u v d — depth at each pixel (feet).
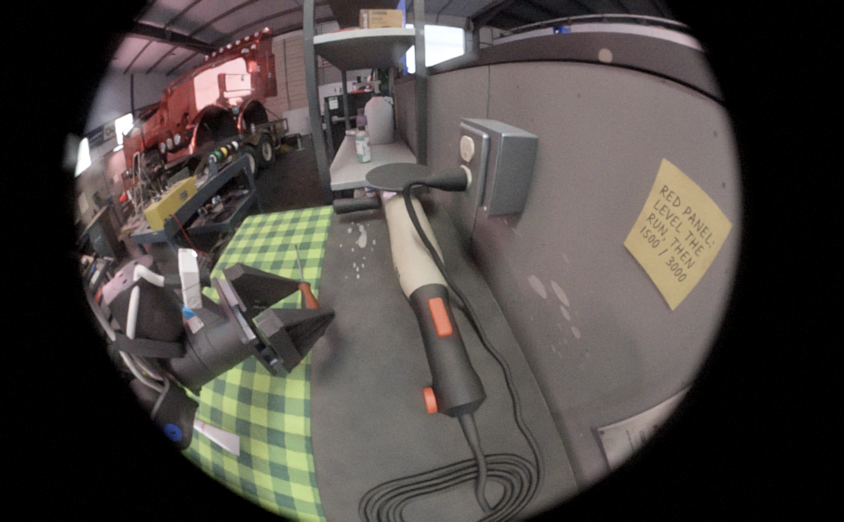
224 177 3.313
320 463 0.290
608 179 0.389
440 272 0.905
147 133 3.502
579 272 0.514
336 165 2.654
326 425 0.459
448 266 1.237
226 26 10.230
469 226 1.440
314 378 0.644
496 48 0.731
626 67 0.226
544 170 0.662
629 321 0.280
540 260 0.724
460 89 1.233
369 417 0.518
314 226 1.613
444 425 0.484
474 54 0.932
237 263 0.594
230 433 0.241
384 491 0.209
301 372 0.655
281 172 11.315
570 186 0.544
